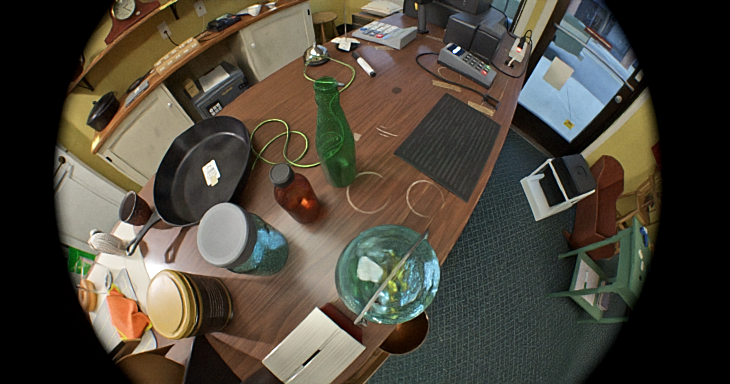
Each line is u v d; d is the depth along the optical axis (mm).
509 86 525
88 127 607
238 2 1069
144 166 927
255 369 219
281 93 494
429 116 442
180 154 391
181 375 149
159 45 814
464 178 367
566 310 892
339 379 219
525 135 1647
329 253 314
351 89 491
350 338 183
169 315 161
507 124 443
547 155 1539
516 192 1373
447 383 799
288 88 503
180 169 387
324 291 286
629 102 608
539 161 1511
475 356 866
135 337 186
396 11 1355
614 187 966
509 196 1360
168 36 789
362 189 364
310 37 1459
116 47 551
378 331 256
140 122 780
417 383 820
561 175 1001
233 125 408
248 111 468
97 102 528
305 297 281
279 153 404
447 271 1141
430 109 457
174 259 296
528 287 1034
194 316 177
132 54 680
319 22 1471
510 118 454
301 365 167
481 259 1160
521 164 1495
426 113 451
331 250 316
